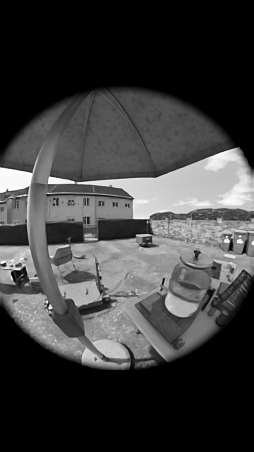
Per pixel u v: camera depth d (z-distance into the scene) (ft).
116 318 2.530
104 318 2.492
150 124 1.349
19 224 10.592
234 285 0.347
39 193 0.334
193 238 13.781
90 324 2.081
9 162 0.942
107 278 5.756
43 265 0.359
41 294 2.877
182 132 1.203
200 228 12.379
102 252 11.537
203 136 0.947
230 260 4.588
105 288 4.638
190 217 15.491
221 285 1.005
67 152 2.163
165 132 1.451
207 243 11.007
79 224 17.058
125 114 1.150
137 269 7.035
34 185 0.301
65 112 0.240
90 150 2.428
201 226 12.176
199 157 1.598
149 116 1.093
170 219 20.679
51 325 1.442
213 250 8.349
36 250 0.335
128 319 2.470
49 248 11.418
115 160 3.000
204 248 9.644
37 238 0.343
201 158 1.550
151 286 4.666
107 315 2.673
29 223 0.311
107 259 9.267
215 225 9.616
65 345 0.870
